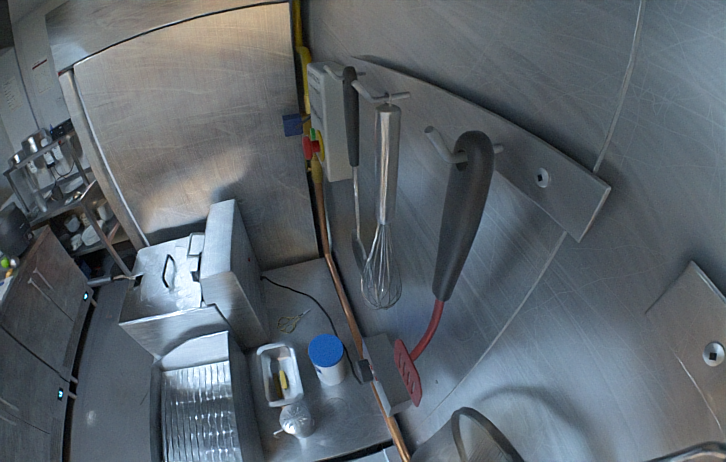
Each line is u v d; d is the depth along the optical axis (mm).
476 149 115
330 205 819
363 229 505
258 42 530
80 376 1246
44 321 1011
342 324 824
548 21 87
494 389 199
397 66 237
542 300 139
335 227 819
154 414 521
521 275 154
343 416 616
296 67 960
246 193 782
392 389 439
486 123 132
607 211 91
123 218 659
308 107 602
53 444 680
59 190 1317
